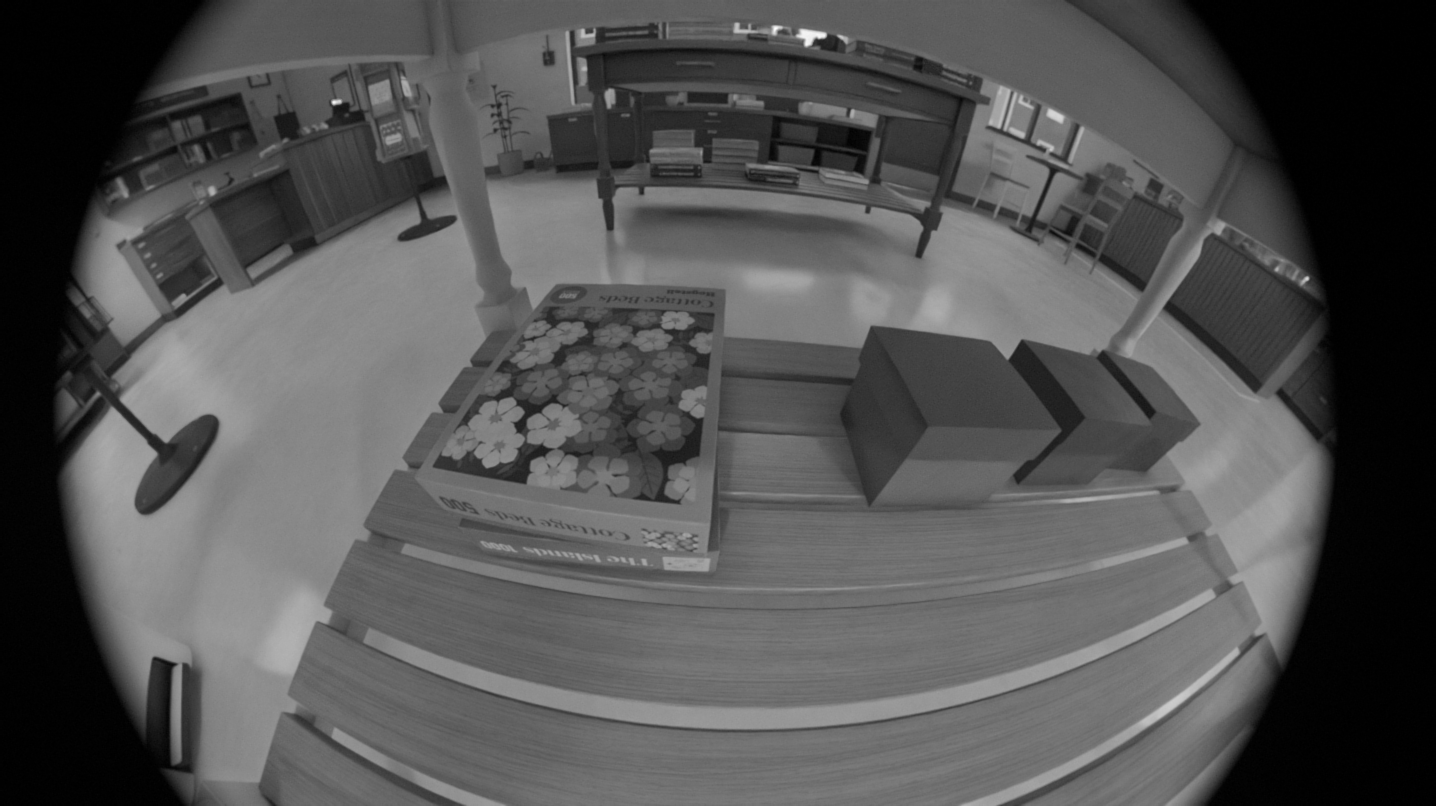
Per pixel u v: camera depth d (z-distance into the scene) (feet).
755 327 2.940
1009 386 0.806
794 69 3.087
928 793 0.449
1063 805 0.334
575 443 0.690
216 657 0.786
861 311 3.248
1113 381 0.875
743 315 3.073
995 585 1.401
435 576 0.779
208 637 0.831
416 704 0.550
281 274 5.261
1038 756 0.439
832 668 0.674
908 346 0.906
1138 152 0.671
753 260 3.997
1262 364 2.934
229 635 0.897
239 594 1.068
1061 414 0.825
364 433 2.013
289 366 2.607
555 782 0.491
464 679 1.114
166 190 3.567
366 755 0.790
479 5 0.658
